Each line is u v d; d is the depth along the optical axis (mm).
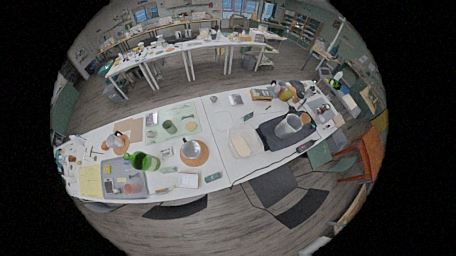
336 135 1195
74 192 314
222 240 808
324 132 762
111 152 630
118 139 611
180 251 667
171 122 705
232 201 1092
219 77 2162
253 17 2898
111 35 2665
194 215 986
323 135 747
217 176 561
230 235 849
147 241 674
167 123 709
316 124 733
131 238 632
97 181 484
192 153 664
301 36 3738
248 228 895
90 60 2600
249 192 1147
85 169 504
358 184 916
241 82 2100
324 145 986
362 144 707
